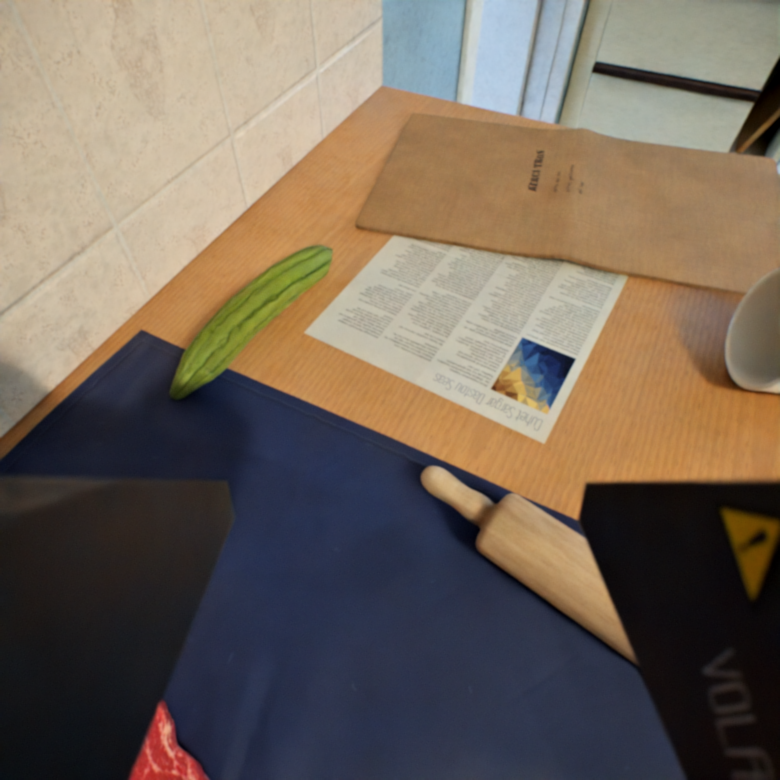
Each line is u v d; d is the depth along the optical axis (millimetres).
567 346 445
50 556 62
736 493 65
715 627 69
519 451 388
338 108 646
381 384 427
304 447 393
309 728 289
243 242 534
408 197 565
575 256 496
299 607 327
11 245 357
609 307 470
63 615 64
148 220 452
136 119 406
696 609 74
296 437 398
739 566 64
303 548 349
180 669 308
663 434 394
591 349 443
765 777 59
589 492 116
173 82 423
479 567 339
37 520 60
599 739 284
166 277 495
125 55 379
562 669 304
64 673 64
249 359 445
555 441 392
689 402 410
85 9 344
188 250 508
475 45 950
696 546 74
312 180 595
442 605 326
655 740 283
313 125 613
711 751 70
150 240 462
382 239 532
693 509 74
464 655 309
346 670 306
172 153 448
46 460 391
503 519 314
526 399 415
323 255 477
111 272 437
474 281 493
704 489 72
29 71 328
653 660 87
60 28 335
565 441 392
